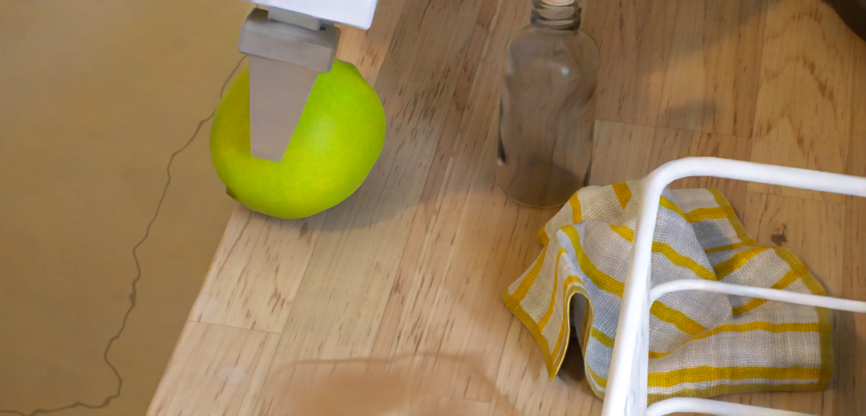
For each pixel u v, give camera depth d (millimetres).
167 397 800
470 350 828
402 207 899
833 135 954
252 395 802
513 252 878
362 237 882
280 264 865
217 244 1493
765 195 916
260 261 866
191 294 1524
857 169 934
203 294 848
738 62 998
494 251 878
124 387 1588
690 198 900
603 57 997
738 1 1041
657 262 826
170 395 801
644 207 696
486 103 963
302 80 818
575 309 823
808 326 818
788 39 1016
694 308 837
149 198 1480
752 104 971
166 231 1494
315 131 848
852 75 993
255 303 845
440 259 872
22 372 1597
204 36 1394
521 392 810
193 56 1404
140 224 1495
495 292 857
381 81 973
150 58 1411
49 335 1571
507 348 830
